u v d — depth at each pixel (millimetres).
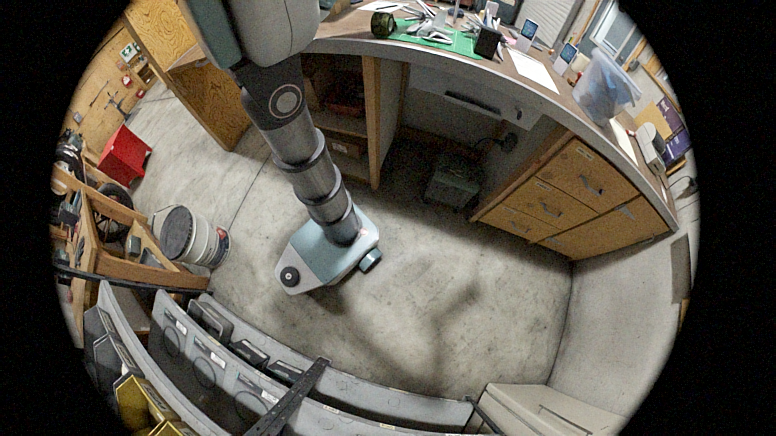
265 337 908
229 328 863
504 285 1079
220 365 540
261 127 279
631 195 368
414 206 1262
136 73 1932
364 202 1276
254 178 1362
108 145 930
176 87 718
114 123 2053
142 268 571
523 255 1135
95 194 612
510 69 380
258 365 749
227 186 1351
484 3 2599
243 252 1179
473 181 963
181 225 828
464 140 1283
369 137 833
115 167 1066
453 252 1161
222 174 1392
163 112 1930
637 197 351
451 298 1073
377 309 1066
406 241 1190
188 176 1413
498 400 682
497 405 654
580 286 929
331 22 482
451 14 515
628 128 363
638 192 333
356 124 860
